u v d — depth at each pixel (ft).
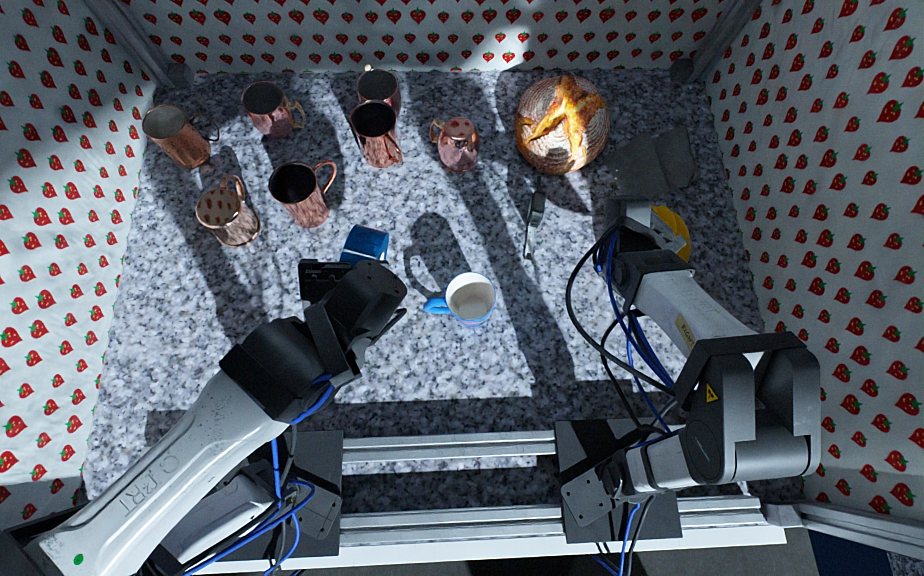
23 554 0.995
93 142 2.714
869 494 2.229
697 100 3.463
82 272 2.602
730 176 3.222
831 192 2.394
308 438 2.512
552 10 3.000
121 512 1.056
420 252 3.025
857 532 2.162
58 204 2.453
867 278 2.206
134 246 2.979
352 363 1.411
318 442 2.507
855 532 2.170
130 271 2.928
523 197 3.171
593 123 2.995
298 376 1.196
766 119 2.852
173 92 3.347
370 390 2.748
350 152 3.239
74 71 2.588
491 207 3.140
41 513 2.295
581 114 2.966
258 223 3.040
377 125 3.160
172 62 3.287
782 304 2.764
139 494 1.072
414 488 2.592
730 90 3.193
